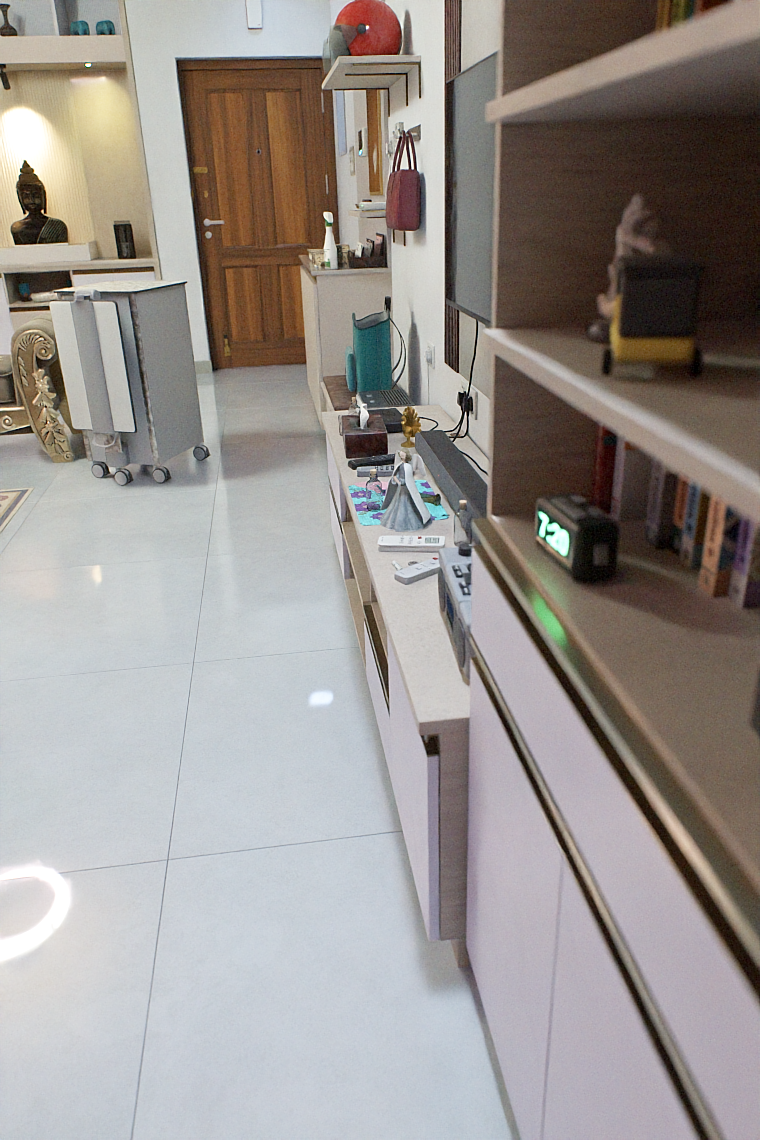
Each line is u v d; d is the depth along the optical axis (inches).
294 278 252.40
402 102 130.54
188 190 233.49
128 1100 49.19
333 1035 52.60
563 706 30.58
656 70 20.37
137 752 80.24
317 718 84.54
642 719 25.57
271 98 232.28
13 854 68.13
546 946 35.66
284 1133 47.19
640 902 24.94
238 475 159.41
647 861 24.16
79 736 82.93
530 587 35.06
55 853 68.09
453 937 55.59
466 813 51.37
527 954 39.04
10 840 69.65
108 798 74.17
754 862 19.97
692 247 37.94
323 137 237.68
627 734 25.47
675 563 35.84
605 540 33.37
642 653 29.04
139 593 112.76
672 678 27.51
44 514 142.66
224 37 220.01
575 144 35.47
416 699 50.21
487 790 44.56
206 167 236.56
